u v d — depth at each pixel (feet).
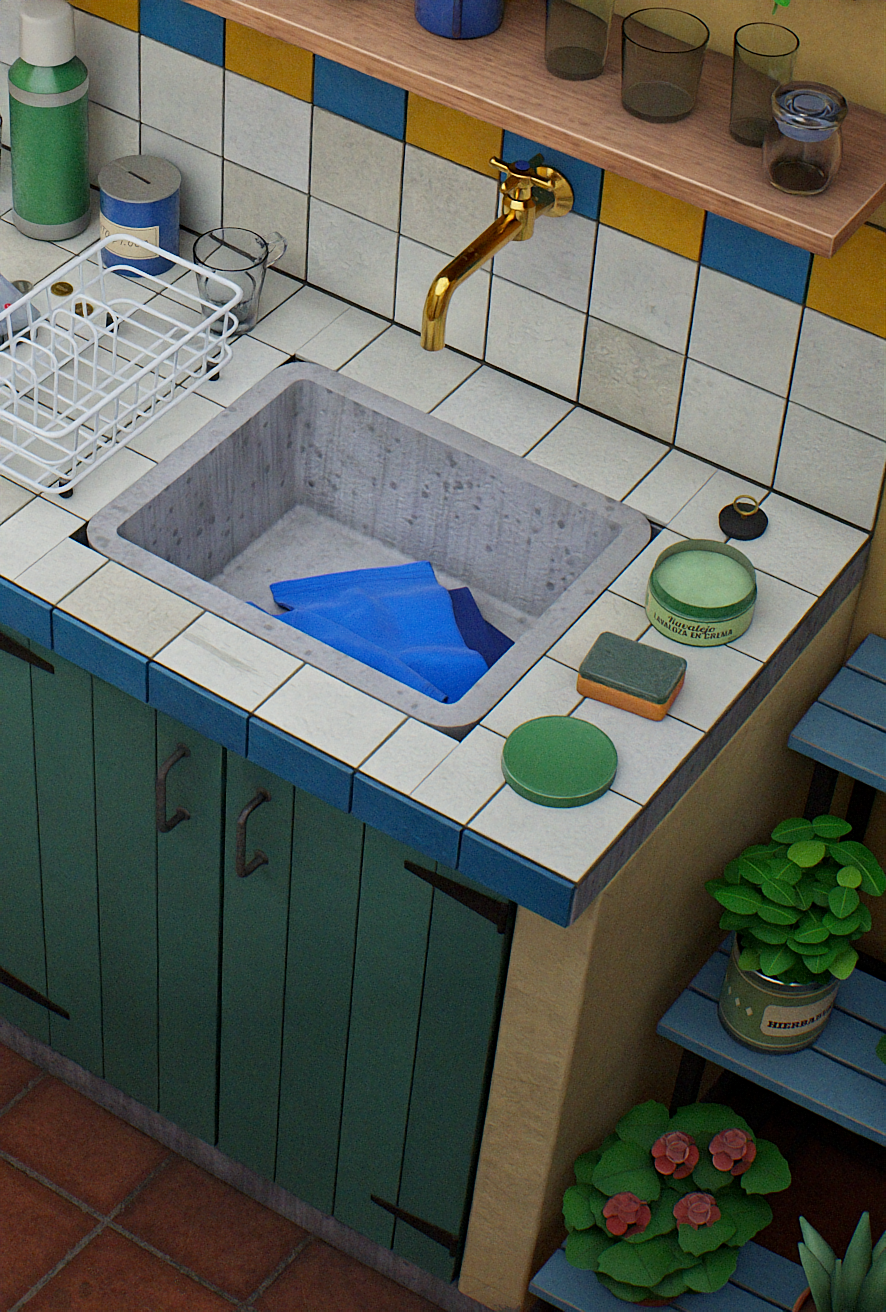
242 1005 8.804
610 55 7.996
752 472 8.617
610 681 7.710
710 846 8.187
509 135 8.669
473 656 8.465
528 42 8.055
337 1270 9.219
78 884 9.105
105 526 8.438
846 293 8.071
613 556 8.322
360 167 9.154
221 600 8.148
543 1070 7.925
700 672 7.876
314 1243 9.329
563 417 8.942
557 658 7.939
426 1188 8.629
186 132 9.628
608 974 7.784
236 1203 9.493
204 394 9.031
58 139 9.540
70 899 9.186
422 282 9.202
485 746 7.623
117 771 8.626
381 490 9.078
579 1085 8.027
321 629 8.533
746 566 8.094
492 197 8.832
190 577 8.237
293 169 9.364
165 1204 9.486
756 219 7.337
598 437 8.842
